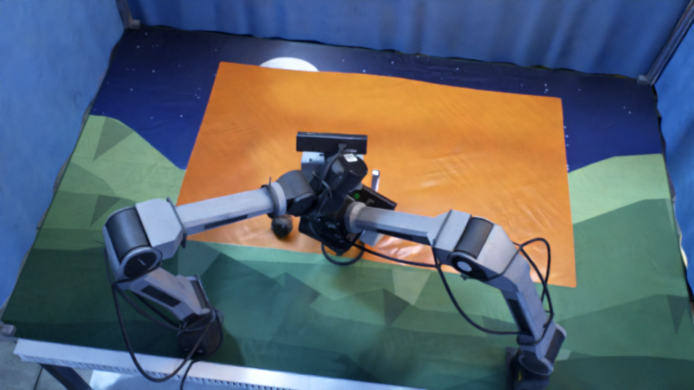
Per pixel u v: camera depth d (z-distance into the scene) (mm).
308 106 1661
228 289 1387
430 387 1290
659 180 1576
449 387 1292
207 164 1556
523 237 1478
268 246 1444
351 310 1371
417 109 1668
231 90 1681
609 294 1411
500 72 1747
